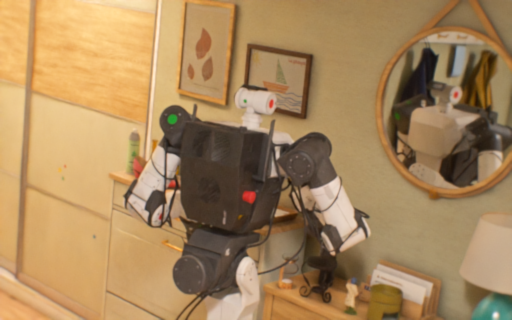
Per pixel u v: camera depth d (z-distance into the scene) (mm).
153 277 3478
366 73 3003
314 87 3164
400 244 2962
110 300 3688
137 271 3544
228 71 3434
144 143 3859
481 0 2688
